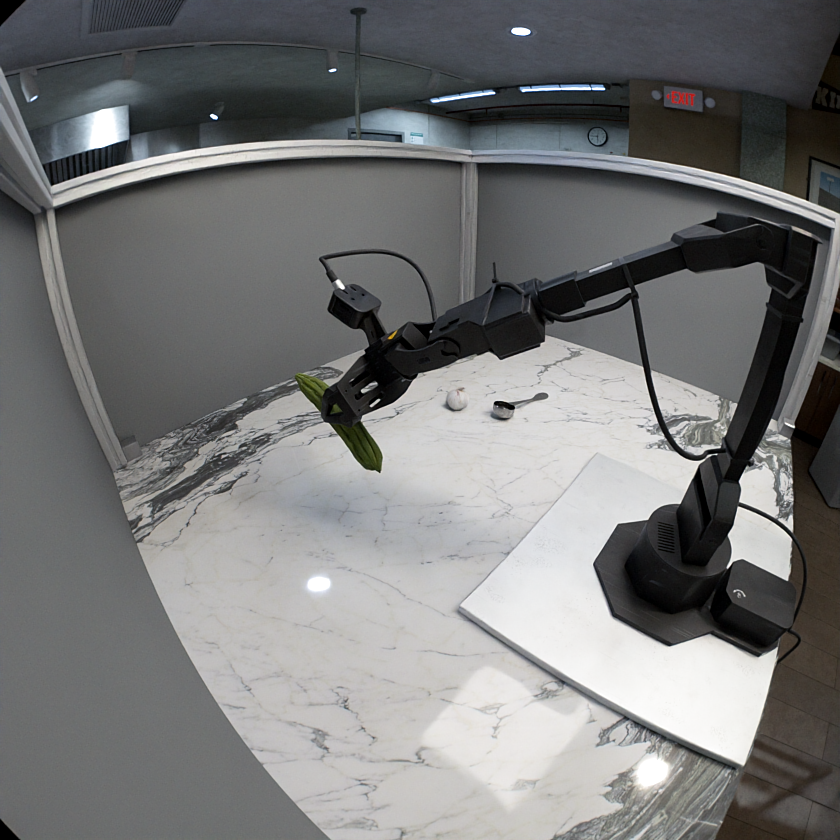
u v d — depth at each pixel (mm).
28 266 299
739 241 216
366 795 265
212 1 860
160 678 210
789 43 690
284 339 930
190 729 186
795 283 217
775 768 549
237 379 870
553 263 1120
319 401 524
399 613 454
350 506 610
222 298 766
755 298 753
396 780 281
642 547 433
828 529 1312
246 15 1098
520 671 385
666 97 1925
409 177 1002
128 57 987
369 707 350
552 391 926
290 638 415
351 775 282
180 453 715
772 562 447
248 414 840
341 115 4140
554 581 472
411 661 399
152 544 514
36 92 739
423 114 5186
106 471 557
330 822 235
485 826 236
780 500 577
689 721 287
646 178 815
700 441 749
